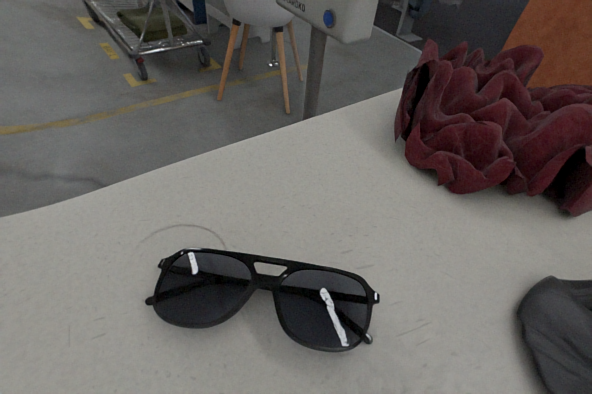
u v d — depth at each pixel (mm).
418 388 191
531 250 274
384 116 385
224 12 2516
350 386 187
